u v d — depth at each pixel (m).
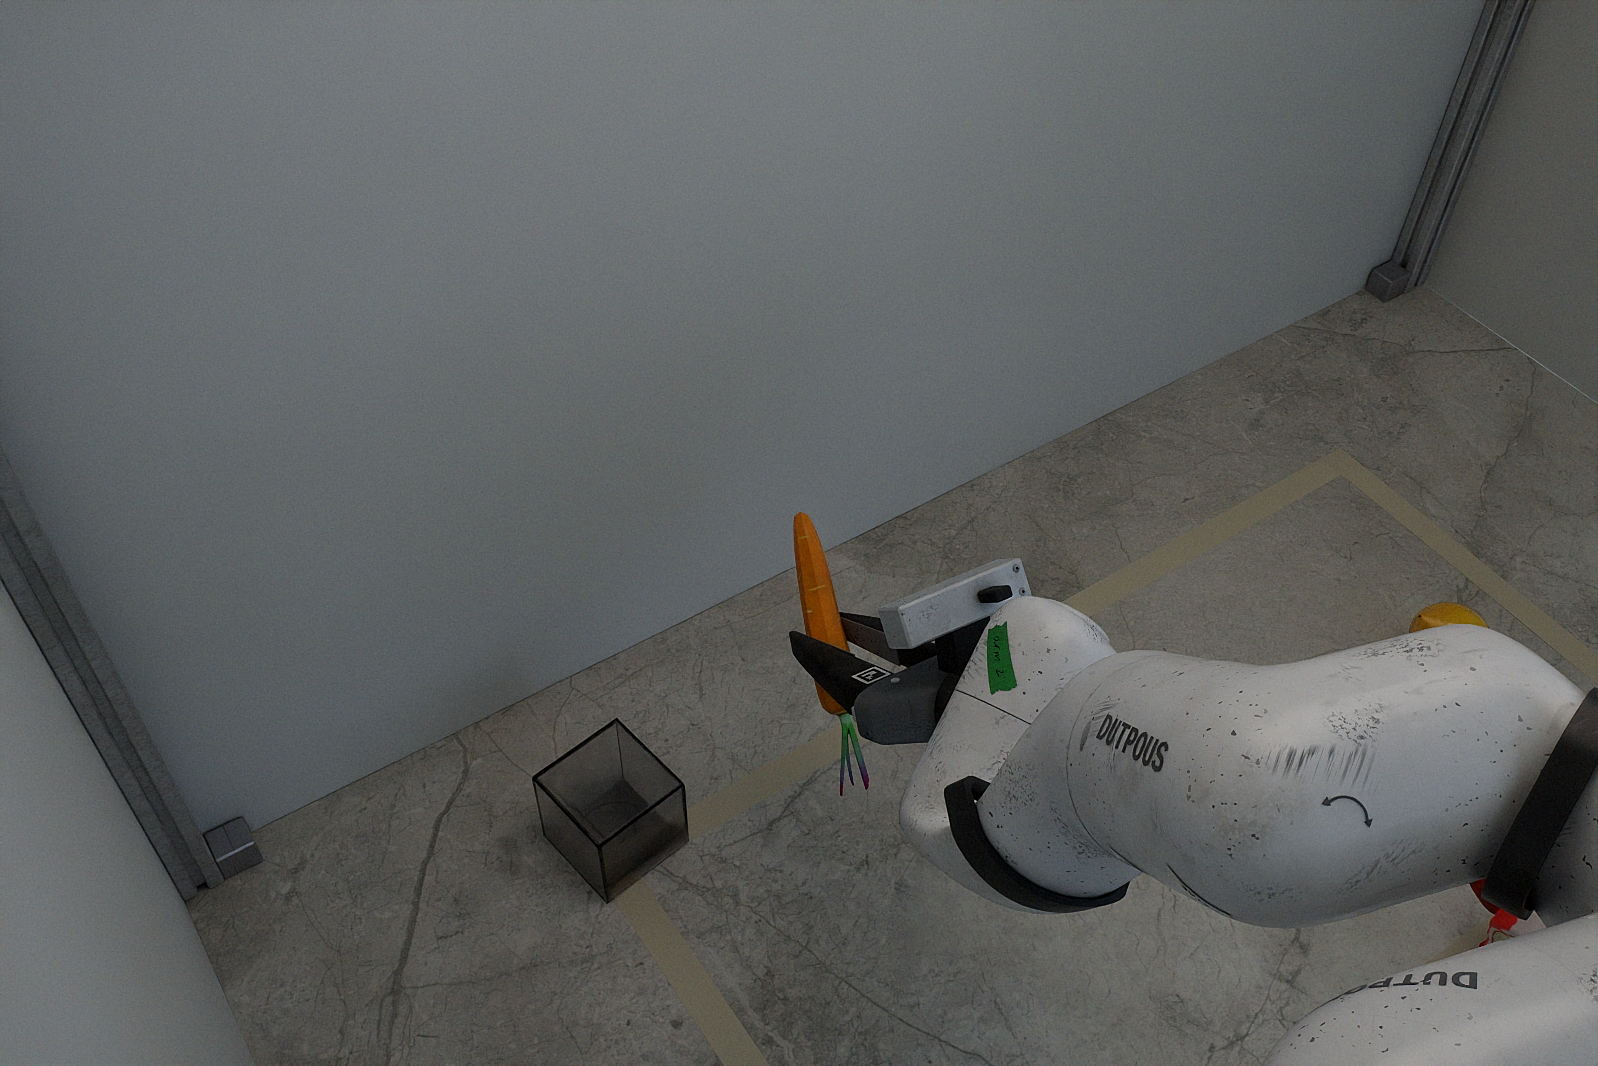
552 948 1.064
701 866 1.109
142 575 0.913
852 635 1.038
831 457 1.234
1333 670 0.492
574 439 1.051
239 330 0.843
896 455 1.284
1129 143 1.191
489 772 1.161
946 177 1.095
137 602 0.924
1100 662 0.610
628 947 1.065
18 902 0.395
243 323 0.841
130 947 0.605
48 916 0.434
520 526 1.076
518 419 1.008
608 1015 1.031
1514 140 1.420
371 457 0.957
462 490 1.021
